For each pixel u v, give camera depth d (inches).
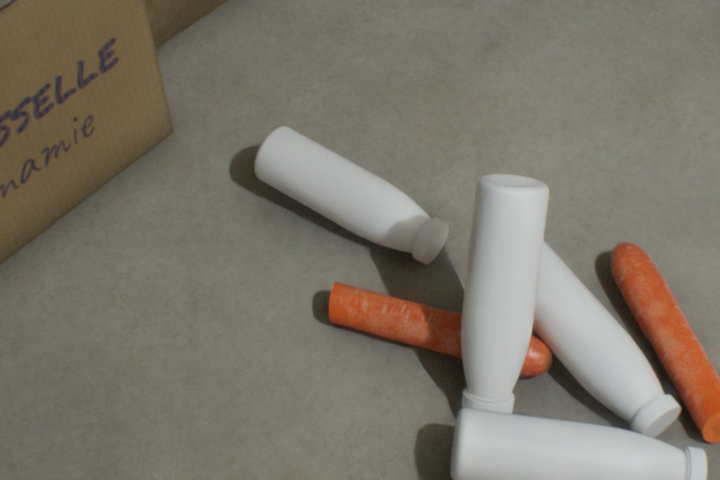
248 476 38.15
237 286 43.38
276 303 42.75
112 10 43.12
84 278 44.05
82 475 38.51
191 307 42.85
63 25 41.63
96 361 41.50
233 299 42.99
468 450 35.54
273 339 41.70
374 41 52.09
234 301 42.92
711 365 38.47
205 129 48.99
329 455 38.49
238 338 41.82
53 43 41.65
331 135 48.32
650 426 37.11
